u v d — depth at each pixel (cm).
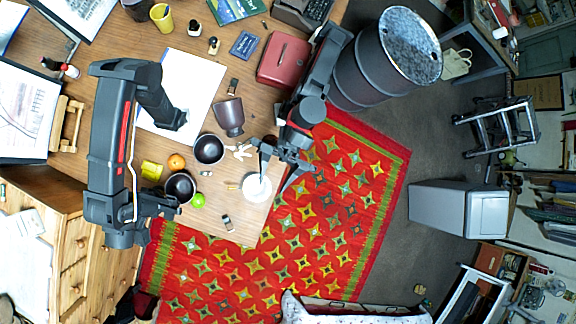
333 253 167.0
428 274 195.4
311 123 44.2
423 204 163.4
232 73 74.7
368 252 174.6
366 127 169.5
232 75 74.7
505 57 117.9
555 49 164.5
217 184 75.0
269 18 76.7
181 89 70.6
